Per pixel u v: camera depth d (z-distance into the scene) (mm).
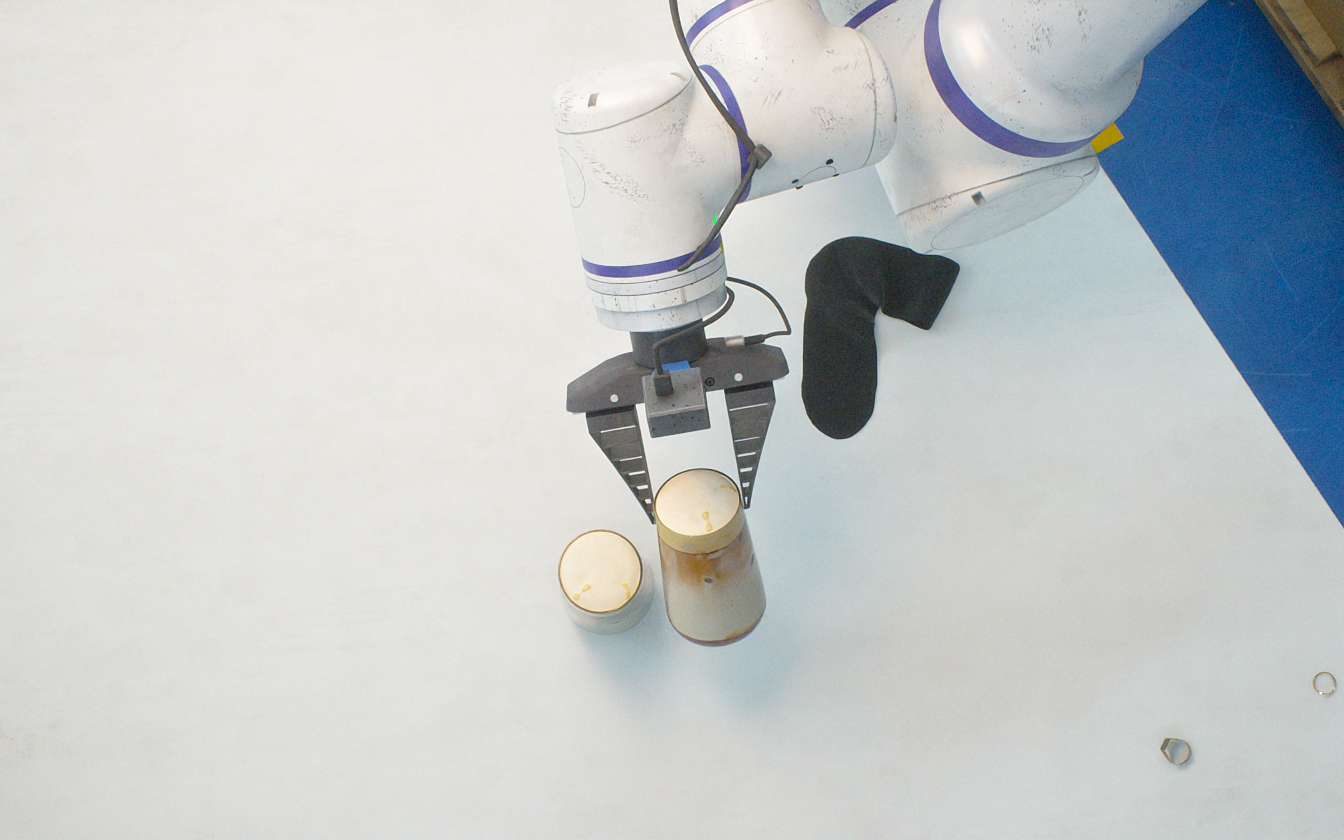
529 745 1523
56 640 1540
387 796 1515
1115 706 1527
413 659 1536
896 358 1582
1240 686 1529
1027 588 1545
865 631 1539
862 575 1547
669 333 1274
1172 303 1590
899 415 1572
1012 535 1553
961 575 1547
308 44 1636
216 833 1510
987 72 1252
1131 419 1571
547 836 1509
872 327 1566
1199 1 1144
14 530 1557
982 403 1574
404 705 1529
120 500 1561
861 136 1256
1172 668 1532
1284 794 1513
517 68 1631
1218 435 1568
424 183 1612
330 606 1544
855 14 1373
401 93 1627
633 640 1538
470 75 1630
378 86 1628
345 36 1637
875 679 1532
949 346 1583
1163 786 1515
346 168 1614
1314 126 2358
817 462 1565
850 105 1243
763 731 1524
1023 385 1577
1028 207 1404
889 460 1565
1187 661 1533
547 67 1631
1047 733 1523
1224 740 1521
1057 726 1524
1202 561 1549
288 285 1595
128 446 1570
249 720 1527
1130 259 1597
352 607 1544
